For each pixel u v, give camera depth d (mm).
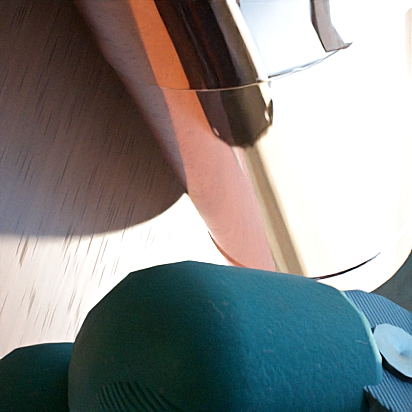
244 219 253
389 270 283
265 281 71
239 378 64
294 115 217
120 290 69
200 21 192
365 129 229
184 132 230
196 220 316
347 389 69
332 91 214
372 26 197
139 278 70
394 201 260
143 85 223
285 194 240
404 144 247
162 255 303
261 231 256
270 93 211
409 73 231
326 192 241
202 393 63
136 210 287
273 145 225
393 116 234
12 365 78
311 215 248
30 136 243
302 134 222
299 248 260
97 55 259
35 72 240
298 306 70
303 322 69
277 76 200
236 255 277
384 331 77
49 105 247
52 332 264
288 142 224
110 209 276
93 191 268
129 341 65
